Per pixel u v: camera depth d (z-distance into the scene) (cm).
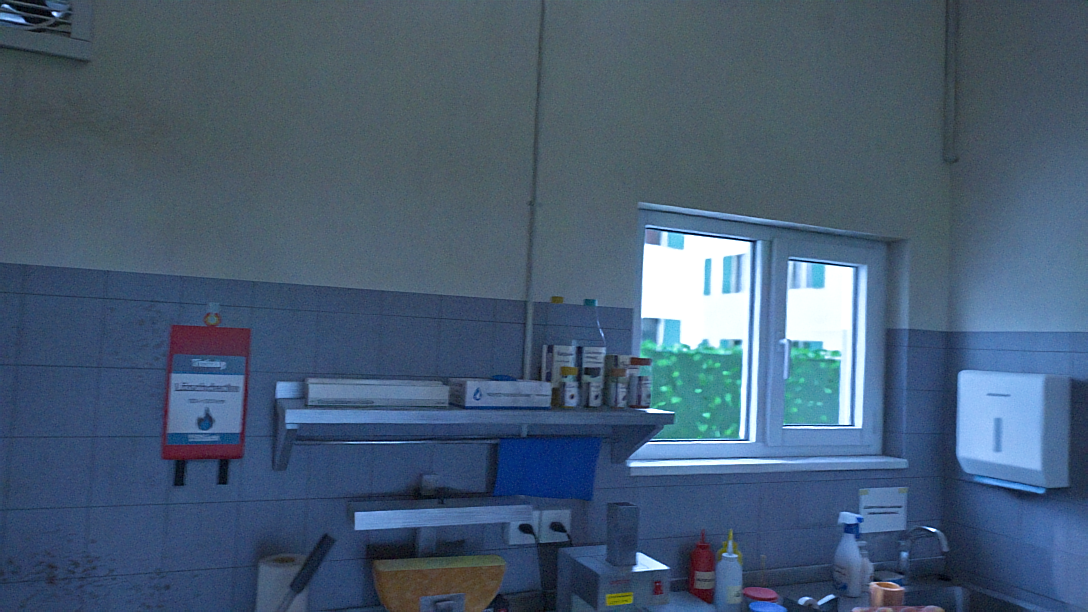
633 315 230.5
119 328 168.0
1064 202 237.5
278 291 181.6
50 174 163.5
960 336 266.9
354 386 163.4
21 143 161.5
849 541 231.0
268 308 180.6
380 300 191.4
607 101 219.0
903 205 265.5
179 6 174.4
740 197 237.2
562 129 213.0
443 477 196.9
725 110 235.7
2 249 159.7
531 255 206.7
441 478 196.6
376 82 192.2
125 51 169.8
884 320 272.8
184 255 173.6
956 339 268.3
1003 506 248.6
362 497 188.4
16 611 159.2
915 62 269.5
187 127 174.5
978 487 257.1
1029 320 245.4
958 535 262.8
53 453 162.5
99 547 165.5
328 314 186.2
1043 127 245.2
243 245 178.7
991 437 240.1
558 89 212.7
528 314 206.0
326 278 186.2
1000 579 248.0
